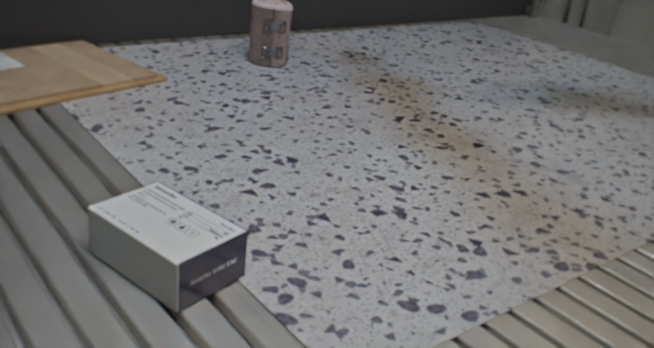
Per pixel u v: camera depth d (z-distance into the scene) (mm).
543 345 525
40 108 849
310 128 888
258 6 1077
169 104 909
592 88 1232
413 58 1280
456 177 798
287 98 986
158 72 1027
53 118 821
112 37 1145
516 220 714
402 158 831
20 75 922
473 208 728
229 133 840
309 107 962
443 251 638
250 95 980
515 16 1813
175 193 587
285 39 1107
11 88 874
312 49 1255
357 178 764
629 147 964
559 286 608
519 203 753
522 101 1108
